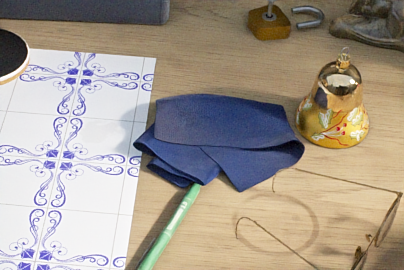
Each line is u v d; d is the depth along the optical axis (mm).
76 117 1006
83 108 1017
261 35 1125
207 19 1154
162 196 928
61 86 1042
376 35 1126
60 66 1068
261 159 972
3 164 947
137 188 934
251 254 879
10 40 1083
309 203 932
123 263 861
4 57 1059
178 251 877
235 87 1060
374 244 875
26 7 1119
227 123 997
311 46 1126
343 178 961
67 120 1001
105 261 861
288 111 1034
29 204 908
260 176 954
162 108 987
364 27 1130
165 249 878
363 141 1005
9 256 858
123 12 1124
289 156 979
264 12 1142
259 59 1101
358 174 967
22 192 919
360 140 999
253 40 1128
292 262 874
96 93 1037
